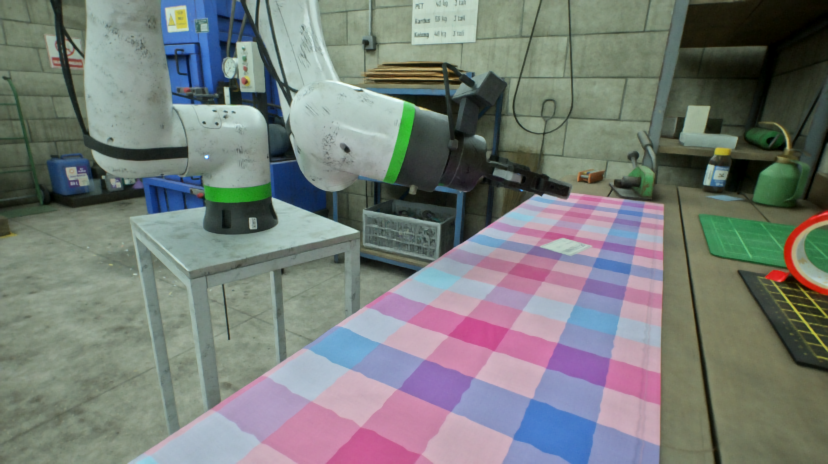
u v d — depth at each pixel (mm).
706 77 1977
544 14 2258
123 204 4107
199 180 2729
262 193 881
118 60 626
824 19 1237
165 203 3004
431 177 510
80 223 3478
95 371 1651
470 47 2503
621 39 2110
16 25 3731
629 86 2143
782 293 492
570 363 349
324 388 310
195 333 720
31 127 3947
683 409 302
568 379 329
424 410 291
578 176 1196
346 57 2965
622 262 581
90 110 666
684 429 283
